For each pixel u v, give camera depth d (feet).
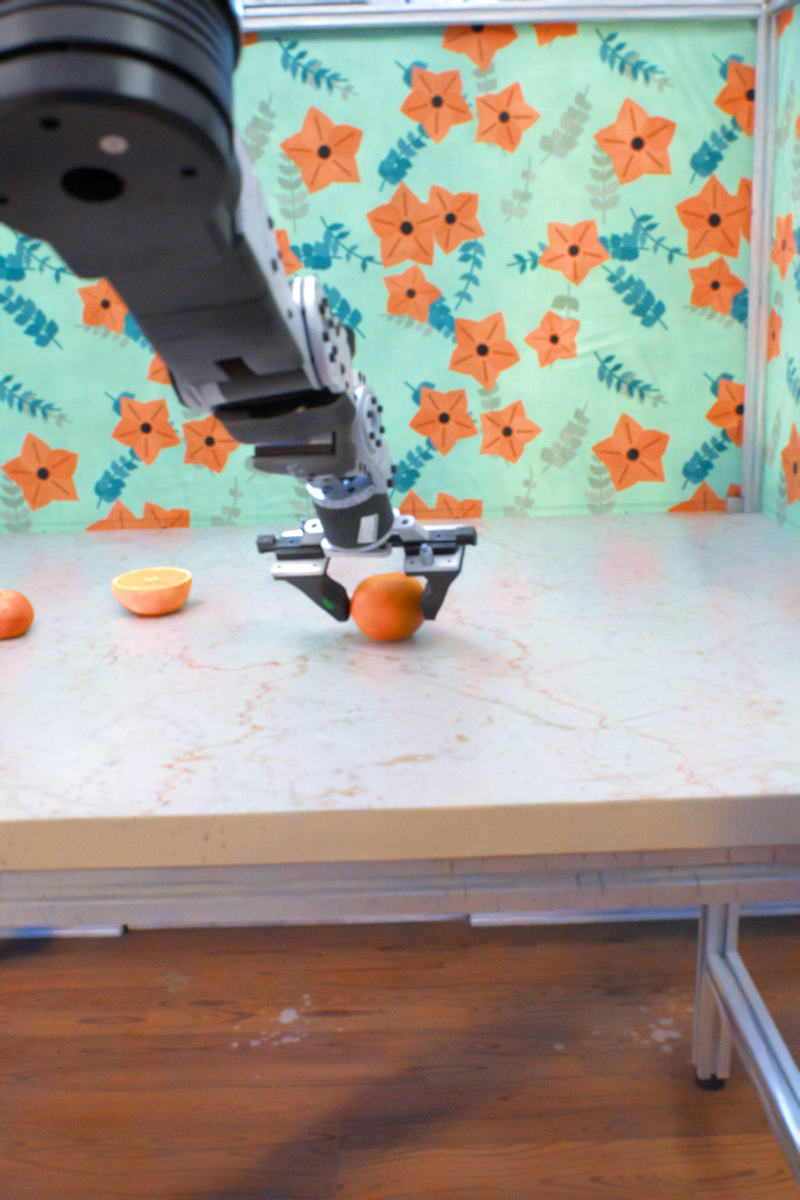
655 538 4.294
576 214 4.446
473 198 4.426
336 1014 5.940
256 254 1.621
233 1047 5.700
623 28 4.275
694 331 4.565
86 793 2.281
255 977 6.280
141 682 2.911
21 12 1.191
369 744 2.482
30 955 6.538
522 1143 4.998
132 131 1.222
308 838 2.194
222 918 2.272
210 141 1.262
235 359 1.960
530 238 4.467
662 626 3.235
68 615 3.526
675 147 4.387
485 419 4.644
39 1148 5.038
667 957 6.340
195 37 1.251
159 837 2.189
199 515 4.729
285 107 4.333
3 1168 4.922
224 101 1.290
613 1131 5.049
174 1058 5.627
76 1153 5.005
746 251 4.489
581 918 6.697
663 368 4.601
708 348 4.583
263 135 4.357
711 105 4.349
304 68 4.298
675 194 4.431
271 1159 4.949
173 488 4.699
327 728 2.577
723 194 4.433
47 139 1.225
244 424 2.204
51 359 4.560
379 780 2.303
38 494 4.697
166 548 4.379
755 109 4.345
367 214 4.436
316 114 4.341
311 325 1.936
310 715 2.657
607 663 2.945
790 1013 5.813
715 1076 5.276
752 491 4.683
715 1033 5.233
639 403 4.635
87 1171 4.899
